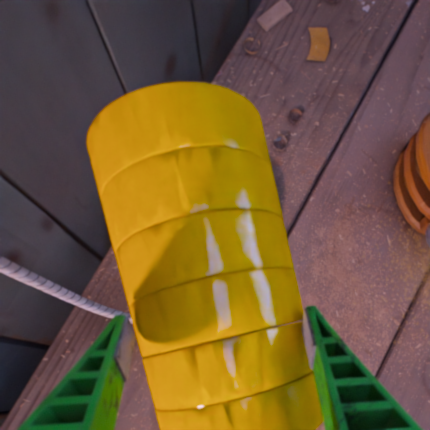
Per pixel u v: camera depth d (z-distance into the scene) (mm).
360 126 440
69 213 380
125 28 327
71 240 404
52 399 111
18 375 436
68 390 117
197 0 401
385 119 443
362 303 420
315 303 416
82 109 328
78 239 419
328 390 116
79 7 277
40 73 274
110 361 123
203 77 490
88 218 413
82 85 315
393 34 454
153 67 387
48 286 279
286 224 422
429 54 455
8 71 252
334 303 418
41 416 108
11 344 396
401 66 451
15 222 320
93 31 299
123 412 390
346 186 432
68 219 383
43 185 330
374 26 453
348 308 419
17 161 293
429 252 432
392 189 436
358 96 443
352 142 437
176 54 412
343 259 423
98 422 110
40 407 109
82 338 393
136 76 370
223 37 489
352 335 416
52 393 113
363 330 418
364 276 423
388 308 422
